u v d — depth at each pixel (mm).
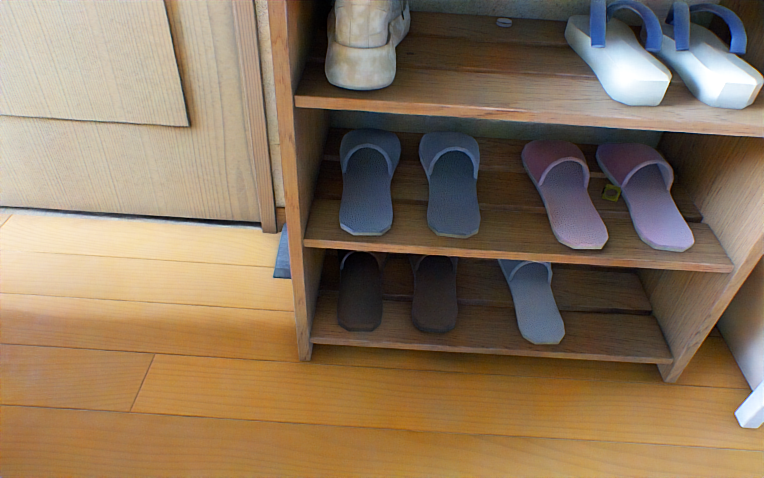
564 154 788
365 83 577
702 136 799
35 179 1049
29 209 1125
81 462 720
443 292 891
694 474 751
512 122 919
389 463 741
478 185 813
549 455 761
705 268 711
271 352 870
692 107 600
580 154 814
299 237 691
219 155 997
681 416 818
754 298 858
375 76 579
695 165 813
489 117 580
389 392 826
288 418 784
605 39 672
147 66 884
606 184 795
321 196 782
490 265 976
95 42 861
